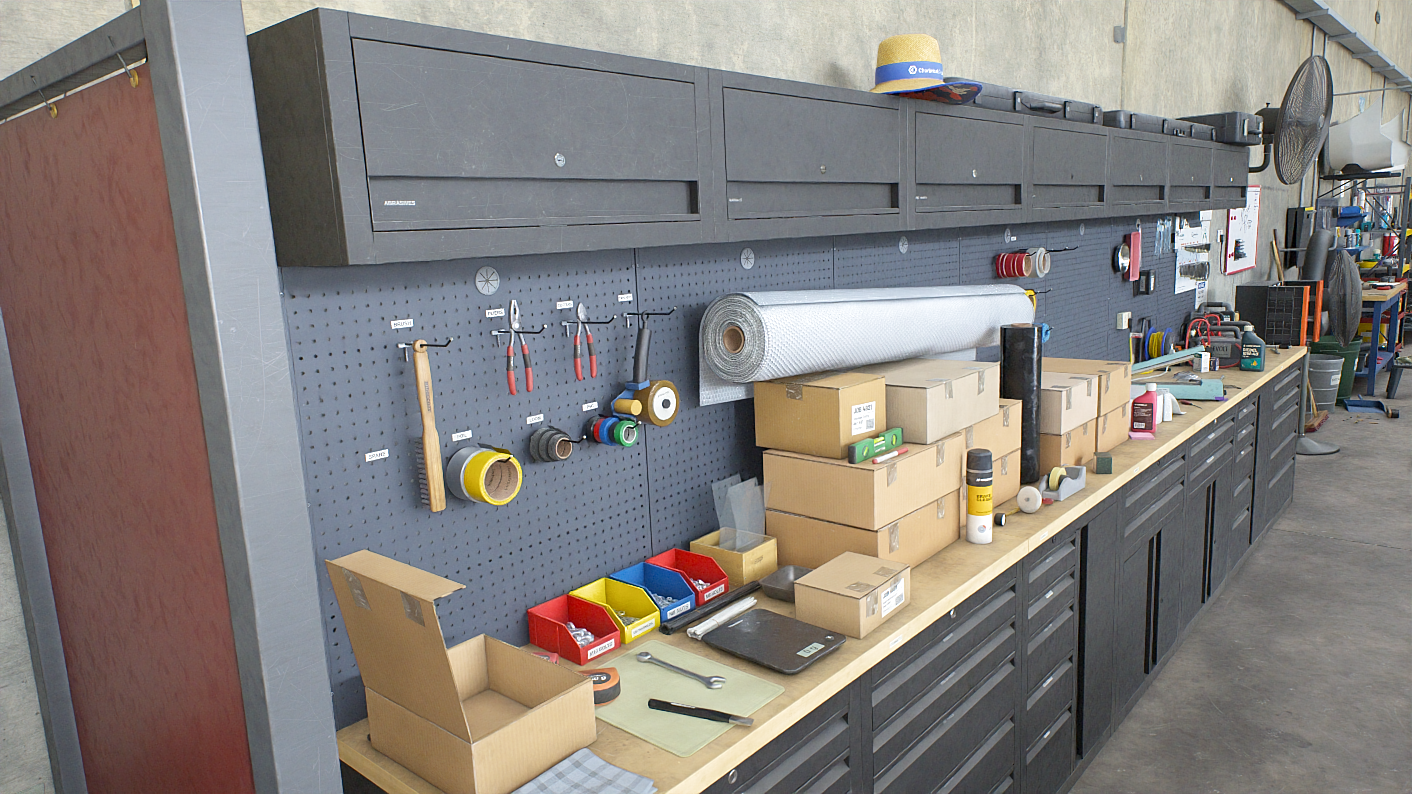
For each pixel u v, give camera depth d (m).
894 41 2.401
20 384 1.138
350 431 1.569
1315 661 3.568
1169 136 4.149
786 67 2.443
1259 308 5.496
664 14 2.088
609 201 1.681
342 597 1.452
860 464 2.082
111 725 1.115
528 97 1.499
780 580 2.143
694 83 1.793
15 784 1.281
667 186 1.792
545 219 1.546
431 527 1.705
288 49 1.303
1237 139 4.844
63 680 1.233
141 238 0.781
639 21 2.032
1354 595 4.145
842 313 2.249
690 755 1.469
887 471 2.077
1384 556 4.579
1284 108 5.499
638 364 1.981
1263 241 7.086
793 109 2.039
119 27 0.705
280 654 0.704
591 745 1.511
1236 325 4.936
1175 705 3.293
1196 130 4.568
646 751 1.486
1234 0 5.817
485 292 1.746
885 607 1.917
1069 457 2.939
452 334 1.704
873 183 2.357
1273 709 3.243
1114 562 2.990
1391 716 3.174
